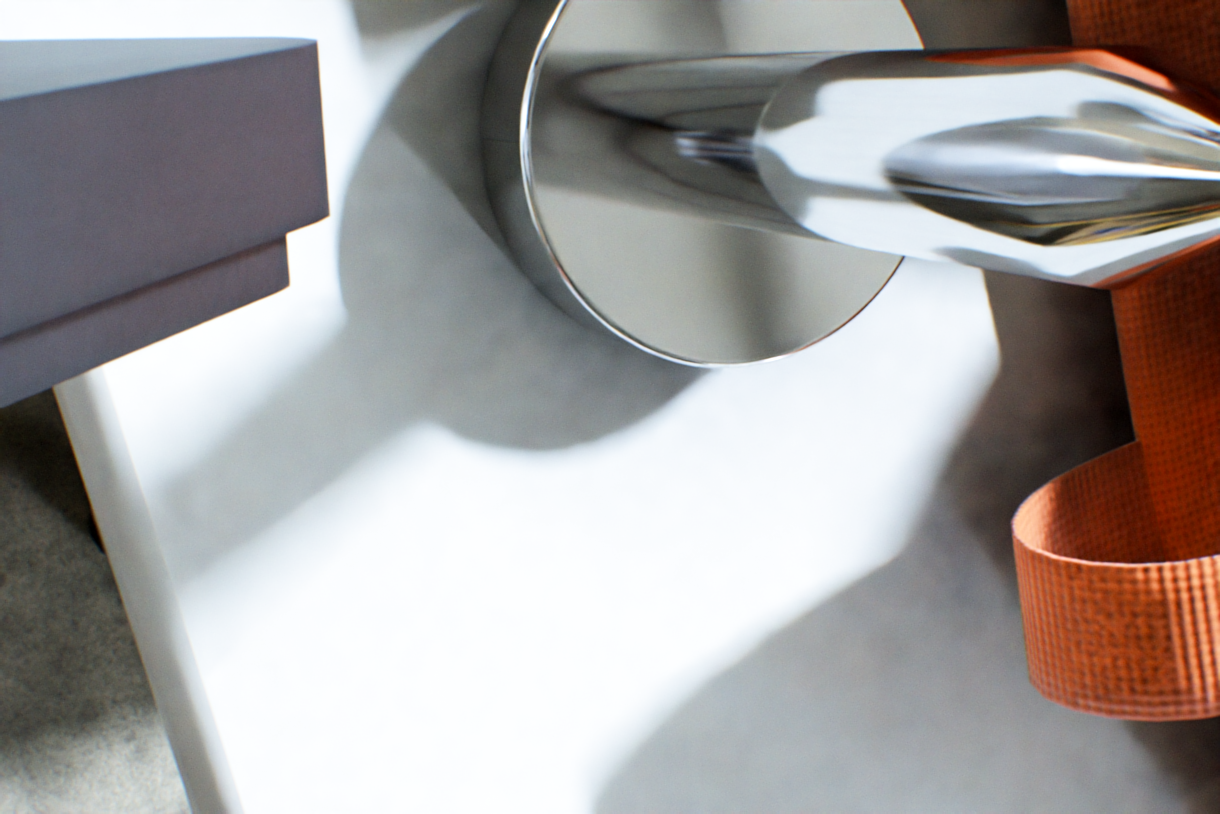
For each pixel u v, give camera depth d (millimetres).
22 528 1185
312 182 58
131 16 274
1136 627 283
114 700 1221
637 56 279
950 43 319
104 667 1216
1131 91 191
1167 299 324
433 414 299
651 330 287
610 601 314
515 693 311
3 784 1206
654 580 316
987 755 344
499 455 304
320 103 59
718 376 314
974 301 328
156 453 285
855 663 332
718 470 317
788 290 293
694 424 314
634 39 278
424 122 291
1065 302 335
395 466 298
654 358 310
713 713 324
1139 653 284
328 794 303
